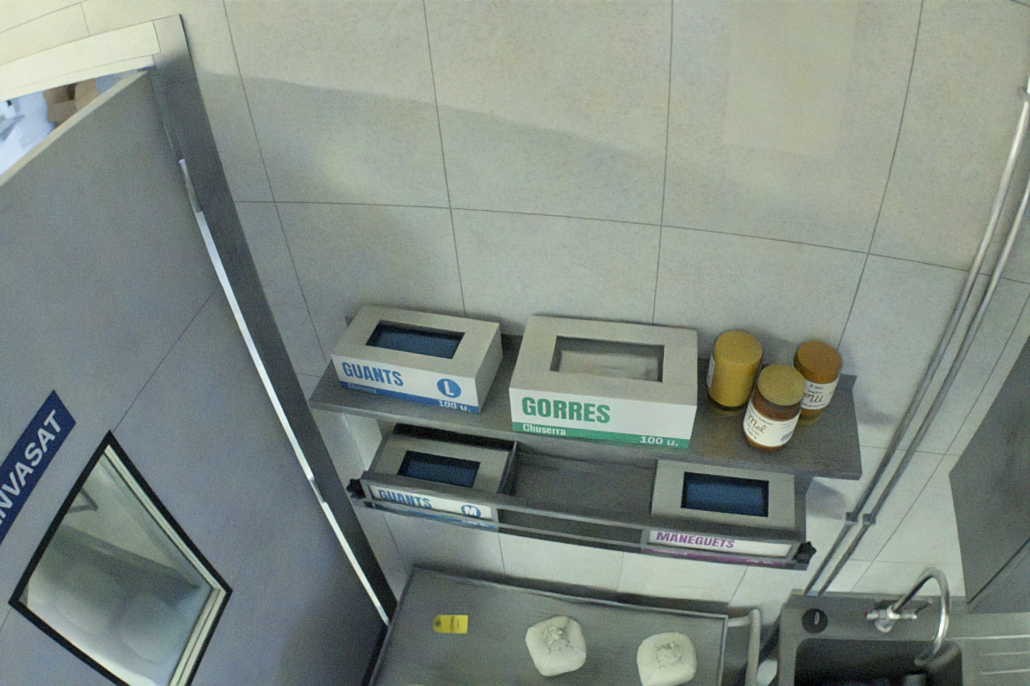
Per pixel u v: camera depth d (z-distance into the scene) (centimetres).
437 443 126.2
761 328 95.8
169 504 104.7
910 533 122.4
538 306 103.2
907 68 62.9
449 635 156.7
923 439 103.0
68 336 78.8
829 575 139.6
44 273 72.8
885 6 58.7
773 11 63.6
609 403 90.4
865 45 62.9
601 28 70.7
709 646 149.1
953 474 105.0
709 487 114.5
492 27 73.4
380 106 84.4
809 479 116.7
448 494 115.3
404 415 101.7
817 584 143.3
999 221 71.8
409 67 79.5
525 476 128.7
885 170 73.0
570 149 83.2
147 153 89.1
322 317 116.3
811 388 89.1
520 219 92.7
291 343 123.4
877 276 84.0
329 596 172.4
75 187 75.7
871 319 89.3
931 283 82.0
